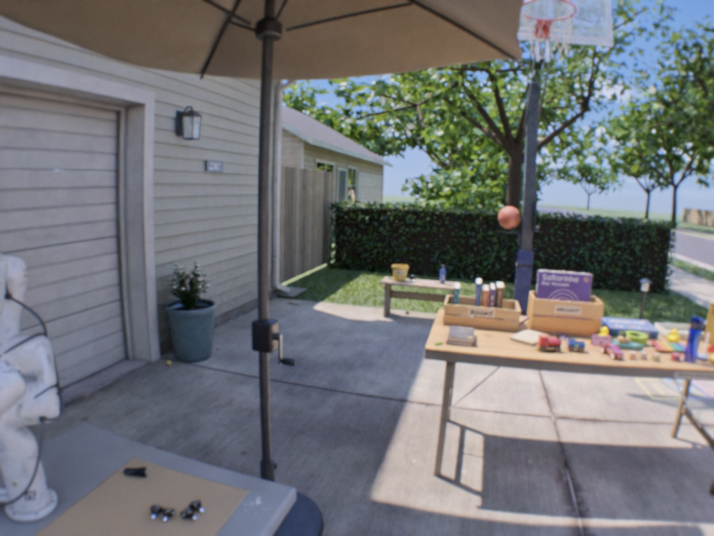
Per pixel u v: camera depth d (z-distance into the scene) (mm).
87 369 3156
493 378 3514
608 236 6887
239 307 5074
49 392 827
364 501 2019
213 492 1001
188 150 3906
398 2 1812
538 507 1920
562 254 7180
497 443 2537
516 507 1936
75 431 1190
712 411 2683
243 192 4936
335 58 2164
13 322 861
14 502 788
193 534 847
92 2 1423
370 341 4383
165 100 3501
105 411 2691
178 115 3665
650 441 2405
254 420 2768
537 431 2656
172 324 3577
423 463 2348
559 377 3502
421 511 1943
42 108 2569
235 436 2559
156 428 2563
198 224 4166
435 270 7850
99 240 3235
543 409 2952
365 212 8063
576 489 2030
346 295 6120
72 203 2940
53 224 2788
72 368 3006
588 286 2372
